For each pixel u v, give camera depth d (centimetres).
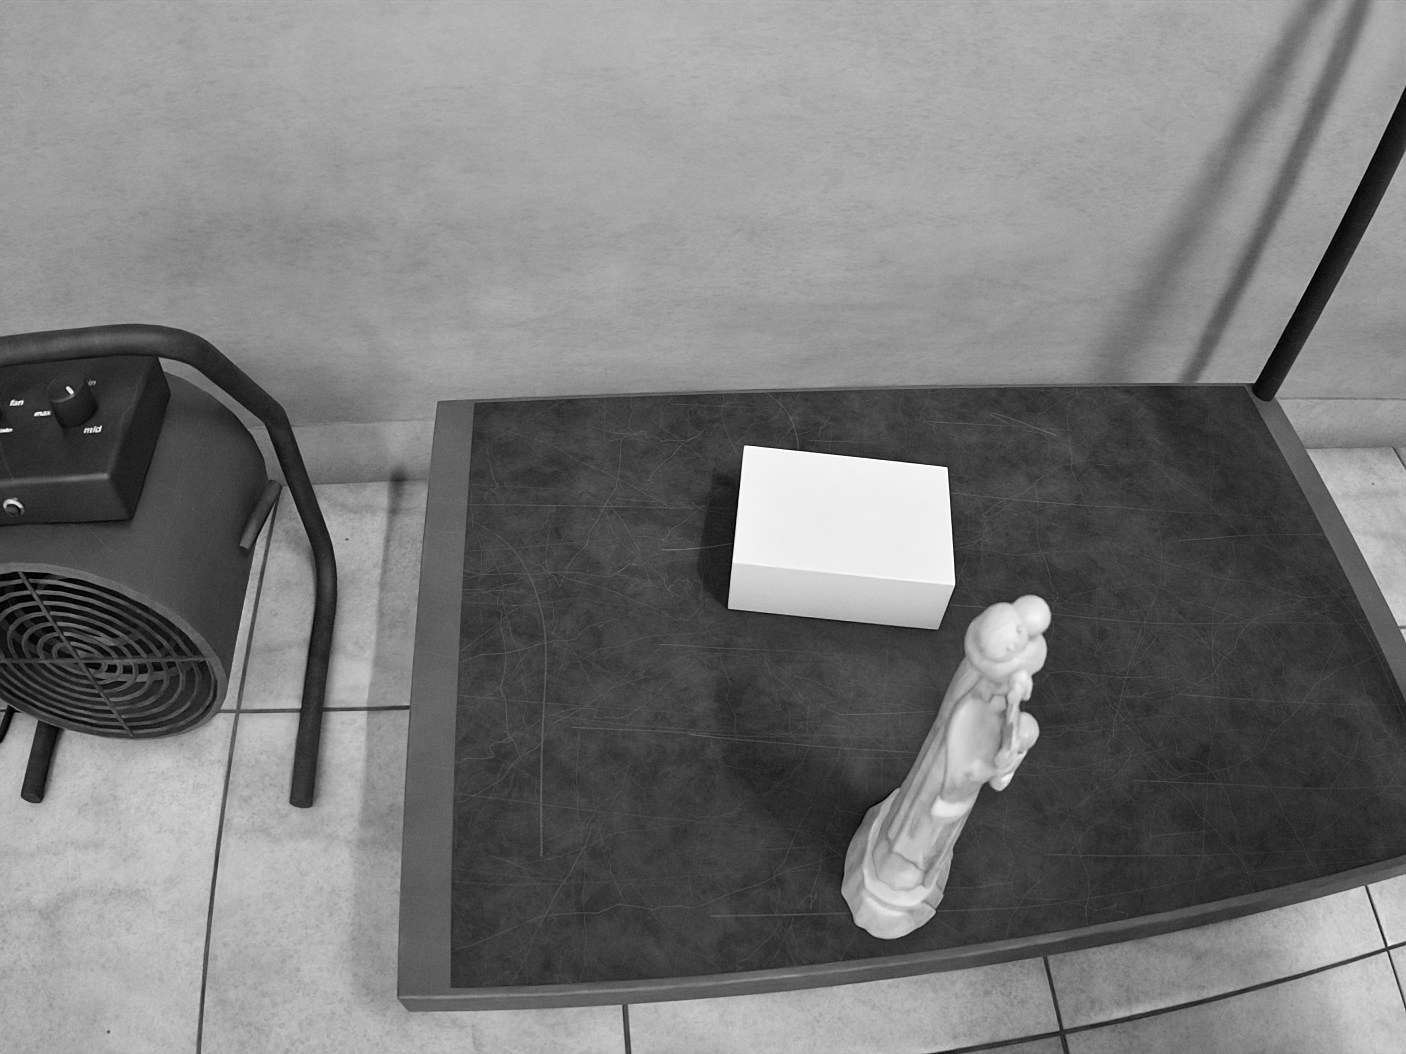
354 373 86.3
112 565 57.1
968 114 73.8
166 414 65.6
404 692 82.0
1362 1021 66.8
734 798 60.9
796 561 66.0
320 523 82.7
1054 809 61.3
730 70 69.5
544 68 67.9
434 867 56.9
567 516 73.8
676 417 80.7
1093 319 90.3
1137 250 84.7
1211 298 89.5
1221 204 81.5
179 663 63.5
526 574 70.4
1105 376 96.0
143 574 58.4
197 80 64.3
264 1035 63.5
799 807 60.8
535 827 58.9
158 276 75.9
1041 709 65.9
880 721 64.8
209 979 65.6
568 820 59.4
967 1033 67.2
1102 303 89.0
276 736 78.5
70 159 66.7
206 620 62.2
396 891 71.5
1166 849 59.7
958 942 55.8
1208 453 82.0
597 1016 66.9
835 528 67.9
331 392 87.5
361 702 81.1
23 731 76.1
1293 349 82.3
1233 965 70.3
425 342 84.7
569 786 60.8
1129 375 96.1
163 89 64.2
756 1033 66.8
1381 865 58.9
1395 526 100.3
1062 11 67.7
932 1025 67.5
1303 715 66.2
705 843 59.0
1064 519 76.4
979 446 80.7
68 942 65.6
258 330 81.4
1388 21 68.0
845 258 83.0
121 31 60.3
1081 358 93.9
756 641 68.1
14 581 55.8
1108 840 60.1
